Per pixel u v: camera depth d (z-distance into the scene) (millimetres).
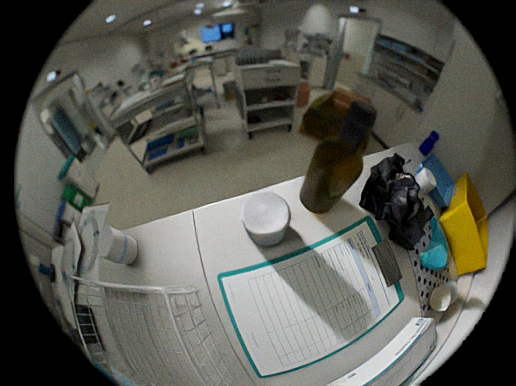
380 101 1485
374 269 187
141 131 1170
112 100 1591
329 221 253
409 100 1071
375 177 264
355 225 242
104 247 128
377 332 109
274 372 86
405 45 729
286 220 179
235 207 269
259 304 169
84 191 963
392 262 177
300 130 1809
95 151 1923
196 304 160
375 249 205
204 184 1368
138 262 186
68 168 618
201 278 190
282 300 172
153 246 211
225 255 217
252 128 1646
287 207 189
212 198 1280
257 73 1093
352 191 291
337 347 108
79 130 1429
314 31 2231
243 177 1421
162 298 156
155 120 1287
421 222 193
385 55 1106
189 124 2035
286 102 1510
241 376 78
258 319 153
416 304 115
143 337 86
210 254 216
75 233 155
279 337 133
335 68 2570
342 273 192
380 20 749
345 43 2679
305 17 2092
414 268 167
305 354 108
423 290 126
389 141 1610
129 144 1055
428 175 232
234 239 234
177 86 873
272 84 1237
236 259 214
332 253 214
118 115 740
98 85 1092
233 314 156
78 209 806
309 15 1939
